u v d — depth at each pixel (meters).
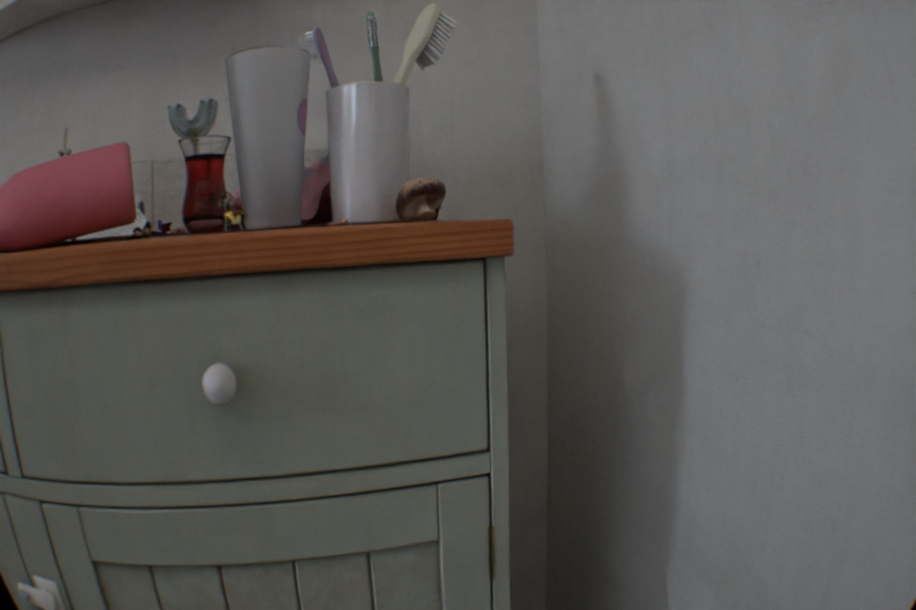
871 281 0.409
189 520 0.471
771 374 0.538
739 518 0.579
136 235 0.537
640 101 0.738
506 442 0.553
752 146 0.549
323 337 0.498
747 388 0.573
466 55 0.982
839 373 0.448
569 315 0.968
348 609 0.525
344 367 0.505
